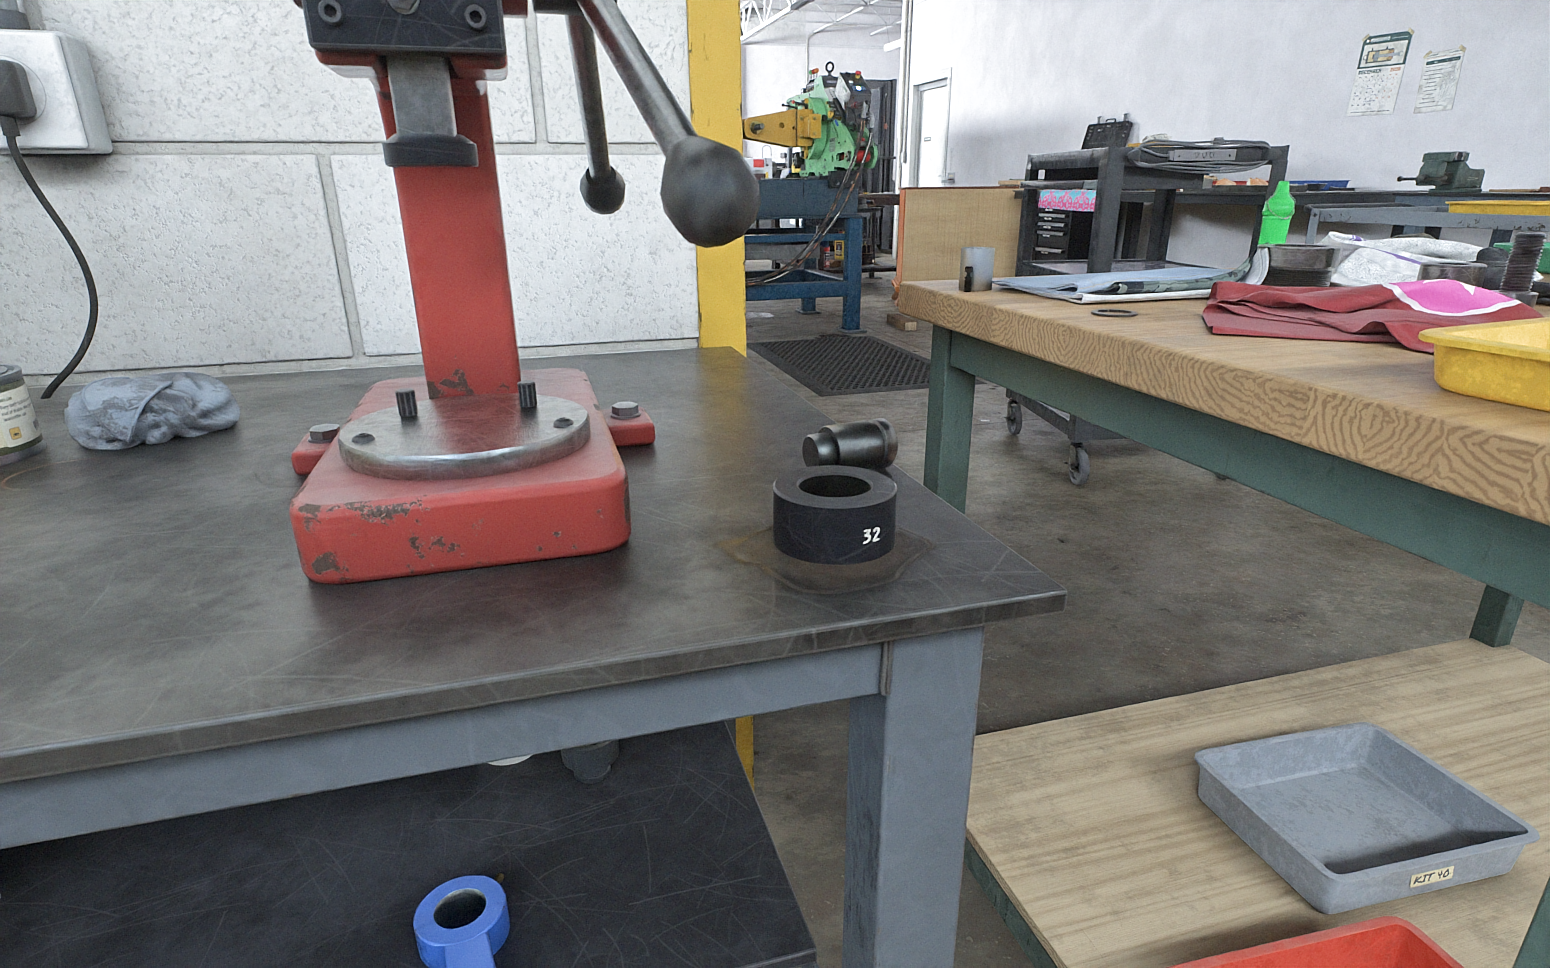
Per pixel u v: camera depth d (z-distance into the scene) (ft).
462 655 1.048
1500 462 1.246
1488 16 14.089
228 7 2.395
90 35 2.332
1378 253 2.831
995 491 9.204
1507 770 3.637
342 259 2.698
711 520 1.461
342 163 2.597
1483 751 3.758
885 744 1.341
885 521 1.291
